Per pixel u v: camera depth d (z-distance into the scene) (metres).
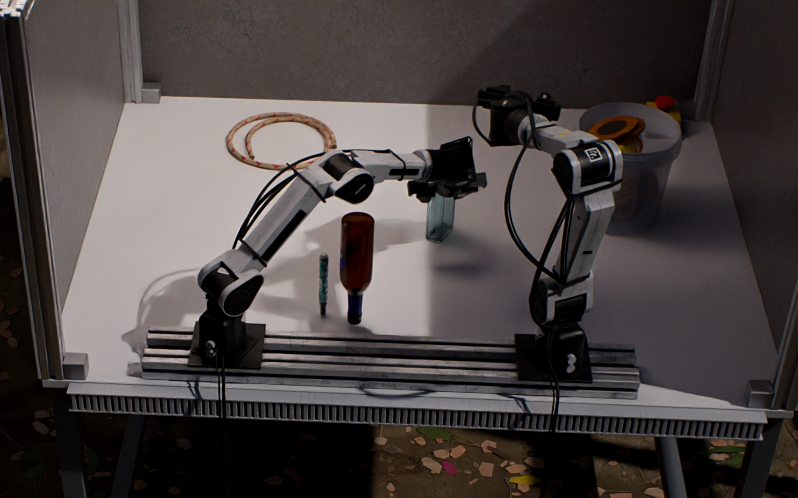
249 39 3.434
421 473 3.865
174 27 3.428
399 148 3.356
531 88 3.462
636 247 3.059
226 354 2.694
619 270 2.999
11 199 4.852
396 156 2.710
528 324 2.867
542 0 3.325
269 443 3.953
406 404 2.695
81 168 3.035
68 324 2.873
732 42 3.262
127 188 3.237
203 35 3.435
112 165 3.308
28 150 2.443
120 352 2.808
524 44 3.394
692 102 3.434
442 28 3.383
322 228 3.117
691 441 3.953
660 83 3.431
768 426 2.712
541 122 2.560
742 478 2.811
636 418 2.668
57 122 2.790
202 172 3.284
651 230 3.106
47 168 2.722
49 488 3.832
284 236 2.640
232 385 2.733
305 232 3.106
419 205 3.181
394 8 3.361
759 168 2.986
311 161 3.294
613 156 2.425
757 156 3.005
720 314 2.888
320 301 2.871
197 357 2.721
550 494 3.804
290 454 3.922
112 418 4.034
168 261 3.030
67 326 2.869
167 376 2.739
